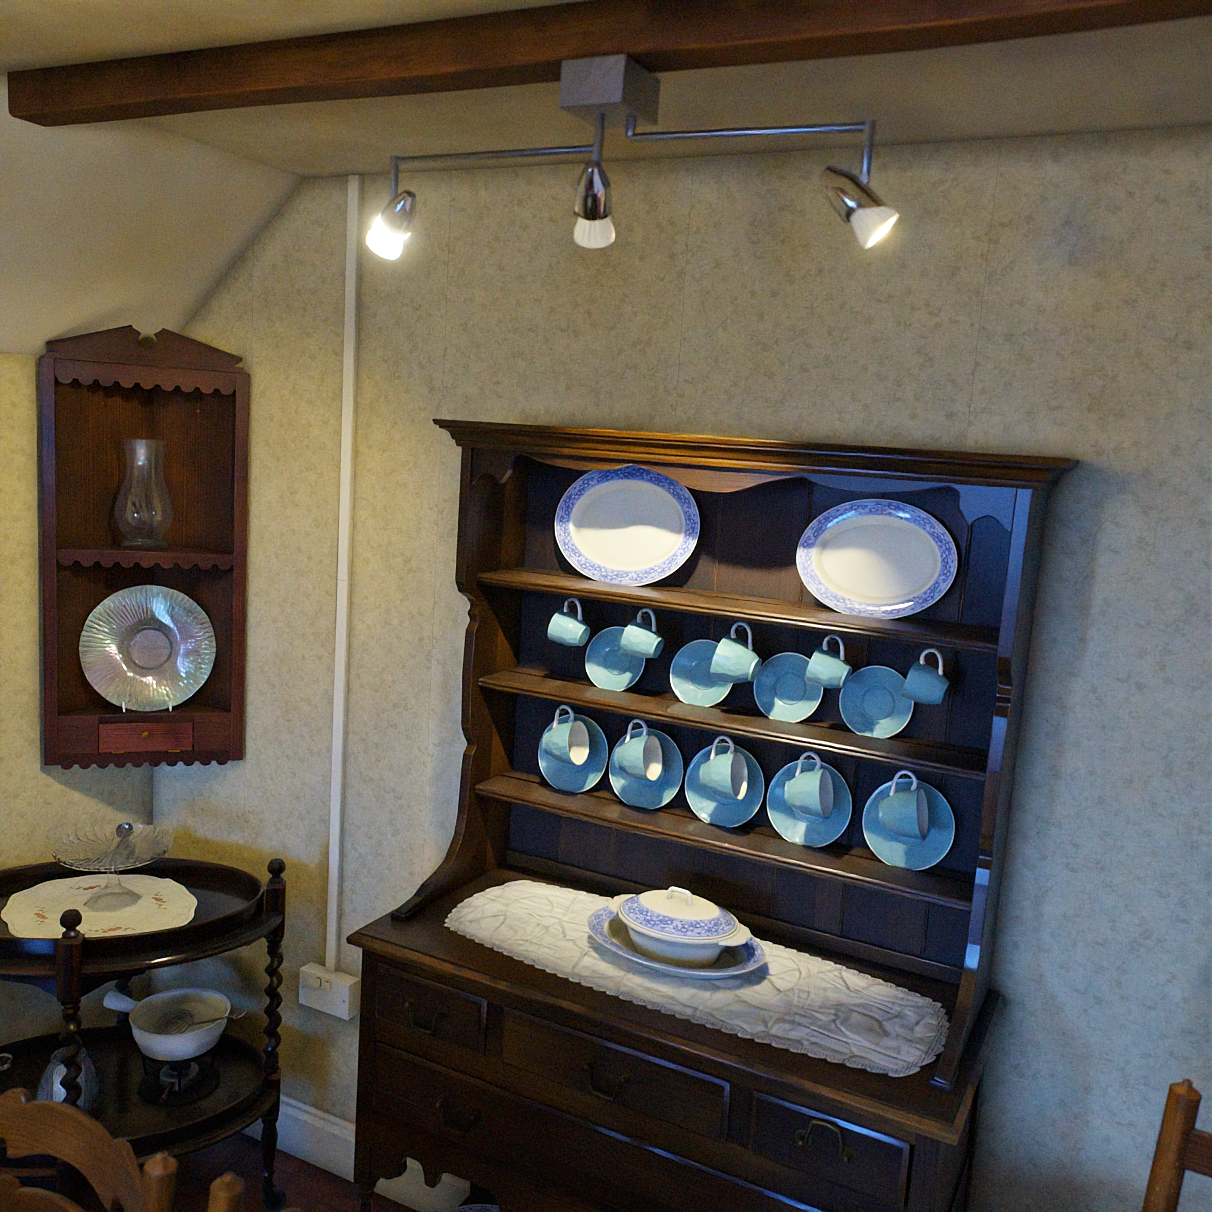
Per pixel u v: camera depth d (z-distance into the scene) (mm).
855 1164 1597
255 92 1589
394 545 2433
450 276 2297
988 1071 1963
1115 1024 1859
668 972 1889
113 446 2617
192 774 2790
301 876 2658
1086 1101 1893
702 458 1825
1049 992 1902
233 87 1596
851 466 1710
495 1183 1912
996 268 1821
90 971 2141
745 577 2037
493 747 2236
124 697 2734
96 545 2609
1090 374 1775
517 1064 1851
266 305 2526
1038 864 1888
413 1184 2576
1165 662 1769
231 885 2530
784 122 1782
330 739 2574
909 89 1584
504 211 2224
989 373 1842
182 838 2830
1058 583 1828
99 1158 1325
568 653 2224
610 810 2098
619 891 2218
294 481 2543
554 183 2167
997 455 1589
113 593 2667
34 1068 2514
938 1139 1531
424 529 2392
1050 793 1867
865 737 1901
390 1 1382
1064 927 1880
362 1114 2031
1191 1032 1808
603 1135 1788
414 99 1791
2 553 2433
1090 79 1500
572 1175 1823
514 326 2240
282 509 2568
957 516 1857
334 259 2426
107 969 2151
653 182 2075
